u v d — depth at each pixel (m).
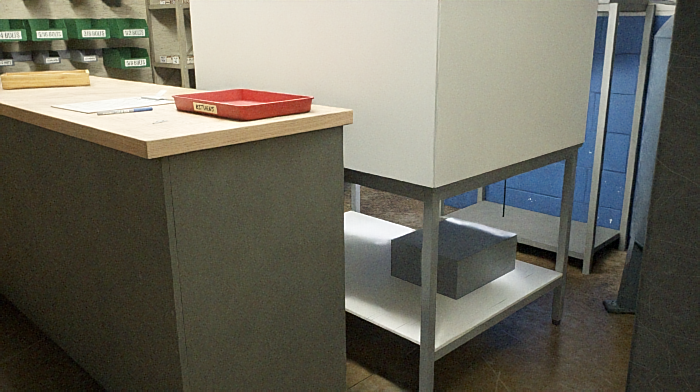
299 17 1.915
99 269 1.715
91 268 1.757
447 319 2.026
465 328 1.966
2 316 2.573
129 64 4.162
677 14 0.241
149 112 1.676
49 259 2.014
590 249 2.899
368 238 2.789
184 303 1.440
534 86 1.931
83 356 1.968
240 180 1.489
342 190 1.753
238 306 1.559
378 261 2.521
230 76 2.253
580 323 2.466
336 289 1.815
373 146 1.794
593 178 2.818
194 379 1.503
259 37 2.082
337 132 1.695
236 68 2.216
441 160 1.660
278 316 1.666
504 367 2.159
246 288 1.567
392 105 1.709
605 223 3.315
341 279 1.823
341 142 1.714
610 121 3.185
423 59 1.599
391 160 1.754
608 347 2.284
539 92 1.961
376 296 2.201
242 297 1.563
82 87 2.354
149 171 1.376
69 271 1.897
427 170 1.665
